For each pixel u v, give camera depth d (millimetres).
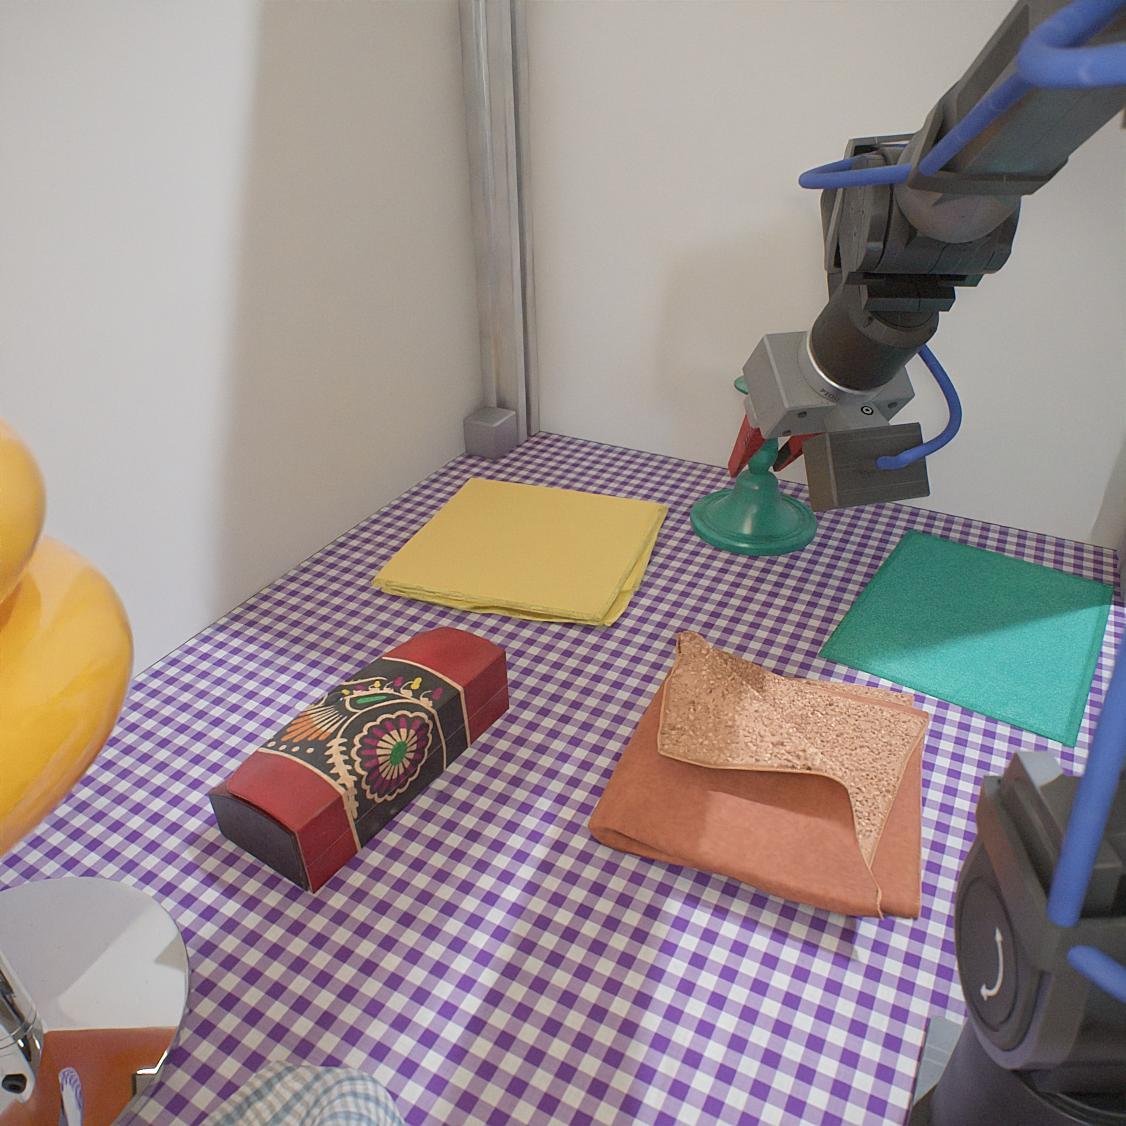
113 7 435
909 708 509
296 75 553
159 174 485
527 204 761
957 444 691
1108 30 227
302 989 371
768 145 653
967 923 260
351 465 698
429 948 388
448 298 759
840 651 566
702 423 792
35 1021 349
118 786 474
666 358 779
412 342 729
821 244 669
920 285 450
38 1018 350
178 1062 342
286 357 607
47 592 269
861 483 519
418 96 661
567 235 767
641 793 432
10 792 223
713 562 664
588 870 423
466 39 684
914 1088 328
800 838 411
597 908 405
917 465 528
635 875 420
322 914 403
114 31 439
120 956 376
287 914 403
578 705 527
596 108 701
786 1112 323
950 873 416
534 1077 337
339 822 414
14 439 255
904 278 460
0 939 382
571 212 755
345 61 586
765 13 611
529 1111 326
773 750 432
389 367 711
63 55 419
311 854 402
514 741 502
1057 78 158
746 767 426
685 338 761
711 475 790
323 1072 328
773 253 690
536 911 404
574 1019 358
